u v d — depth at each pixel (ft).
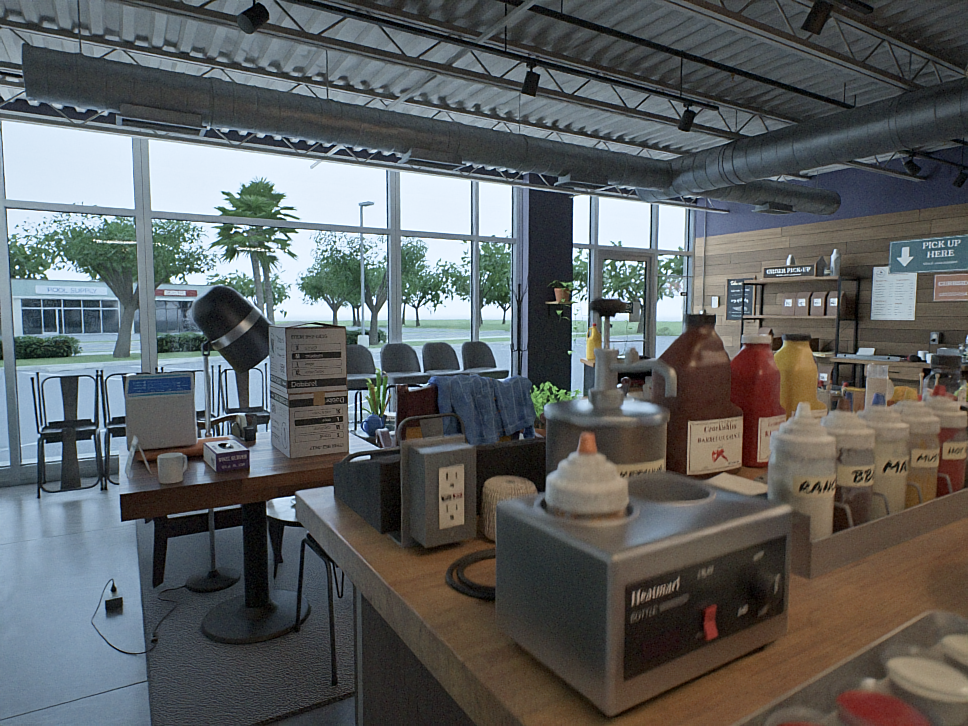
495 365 22.257
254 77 13.315
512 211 23.328
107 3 10.599
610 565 1.375
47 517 13.359
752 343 3.867
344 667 7.643
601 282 25.663
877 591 2.122
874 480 2.602
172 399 8.733
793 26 11.186
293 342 8.242
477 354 22.249
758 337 3.842
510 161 14.053
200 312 9.493
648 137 18.243
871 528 2.427
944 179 19.678
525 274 23.269
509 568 1.723
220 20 9.182
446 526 2.424
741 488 3.199
